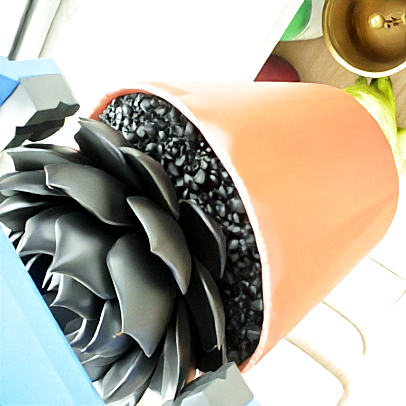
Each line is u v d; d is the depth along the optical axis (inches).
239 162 5.49
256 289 5.79
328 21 17.19
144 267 5.26
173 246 5.09
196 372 6.37
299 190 5.90
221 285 6.36
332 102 7.23
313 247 6.02
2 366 3.64
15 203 5.84
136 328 5.10
